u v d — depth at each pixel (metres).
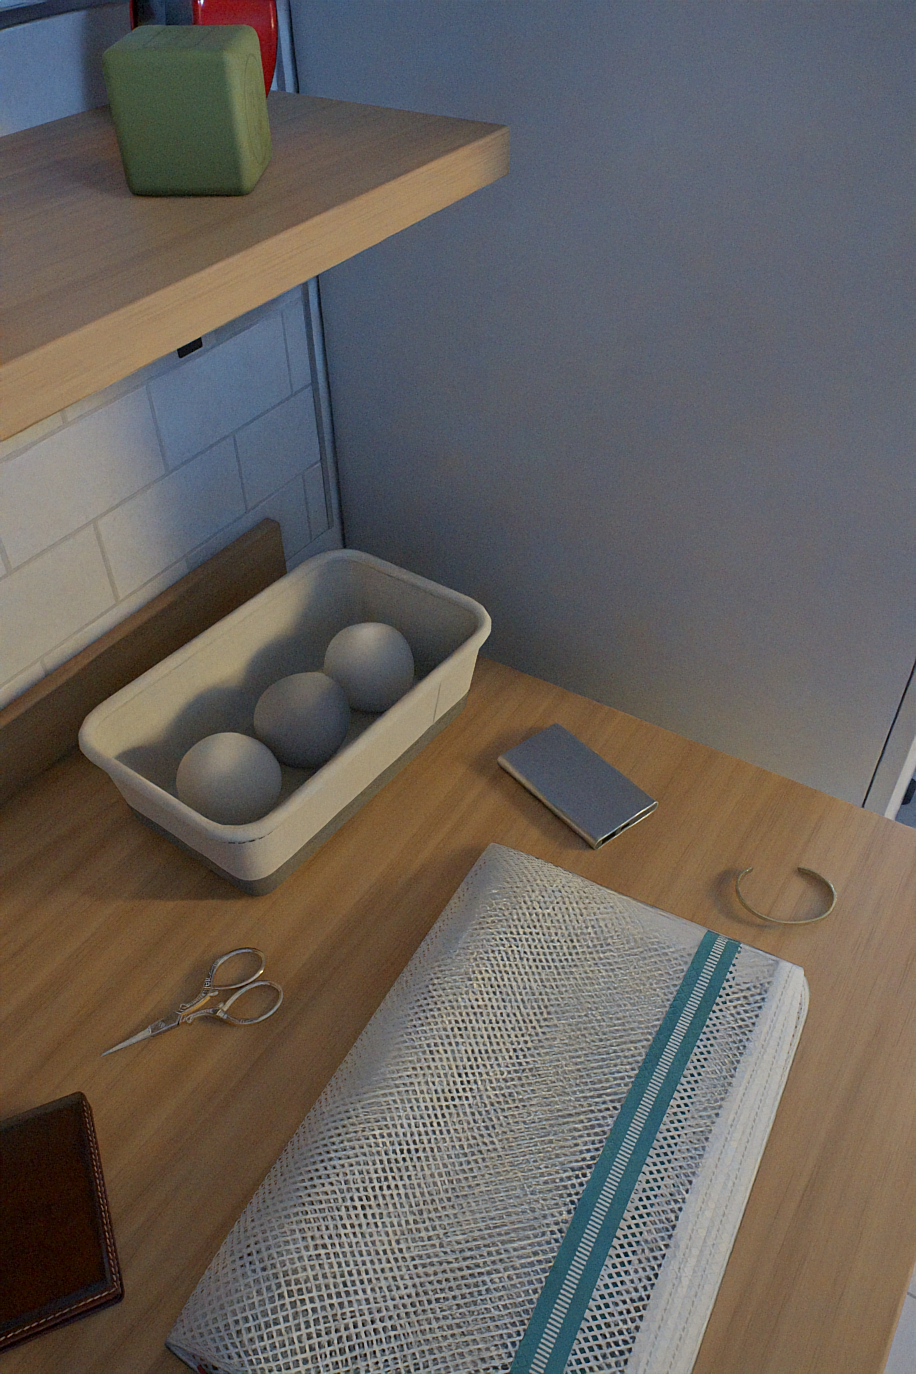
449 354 0.829
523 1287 0.499
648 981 0.622
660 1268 0.514
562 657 0.957
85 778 0.767
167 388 0.763
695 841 0.712
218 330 0.786
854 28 0.557
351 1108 0.546
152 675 0.716
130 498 0.772
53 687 0.752
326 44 0.732
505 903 0.669
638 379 0.749
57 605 0.747
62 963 0.650
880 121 0.575
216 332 0.786
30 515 0.699
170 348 0.431
